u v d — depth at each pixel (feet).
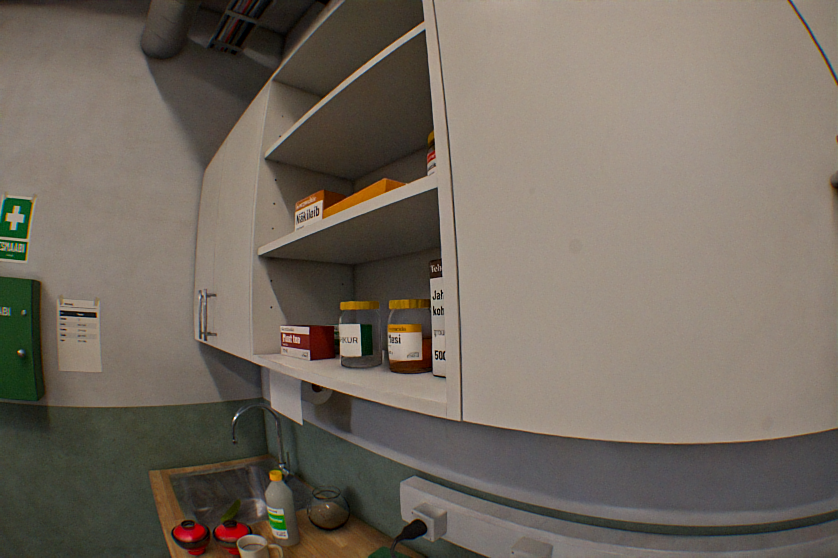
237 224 2.889
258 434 4.838
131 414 3.495
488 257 1.033
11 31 1.806
